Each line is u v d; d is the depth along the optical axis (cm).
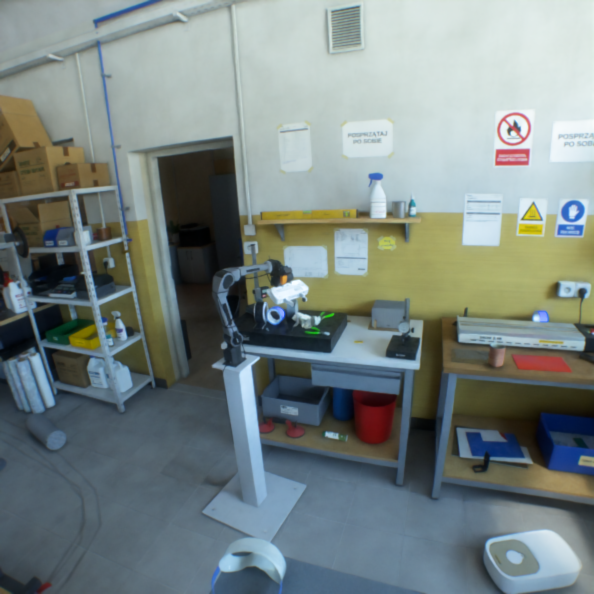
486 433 215.3
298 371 277.2
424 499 197.5
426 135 197.3
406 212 215.1
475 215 201.8
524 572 140.5
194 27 219.8
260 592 77.4
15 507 201.5
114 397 298.0
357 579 79.0
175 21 222.5
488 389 231.3
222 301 162.3
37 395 291.9
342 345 203.8
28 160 251.3
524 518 177.4
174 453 248.0
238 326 215.8
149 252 300.5
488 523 177.4
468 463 194.8
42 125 275.4
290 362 277.0
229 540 180.7
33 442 259.9
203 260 655.7
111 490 214.9
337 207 228.3
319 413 237.9
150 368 327.6
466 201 201.2
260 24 206.3
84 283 270.7
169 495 211.3
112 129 265.4
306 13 196.1
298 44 203.4
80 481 222.0
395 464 204.8
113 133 266.2
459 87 183.4
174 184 683.8
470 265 211.8
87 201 296.3
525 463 188.3
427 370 242.1
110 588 156.1
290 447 227.1
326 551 171.8
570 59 162.6
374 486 210.8
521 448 199.2
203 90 232.0
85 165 248.8
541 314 195.5
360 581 78.5
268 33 206.7
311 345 196.2
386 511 192.4
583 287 188.5
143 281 301.6
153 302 309.1
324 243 238.7
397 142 203.9
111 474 228.5
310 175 227.4
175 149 276.0
